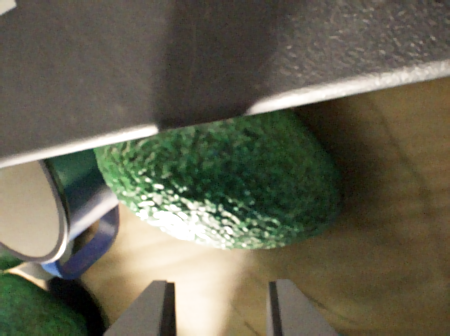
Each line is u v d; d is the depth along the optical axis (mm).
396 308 321
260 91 104
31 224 348
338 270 331
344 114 285
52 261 344
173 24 107
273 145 246
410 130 270
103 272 455
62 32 123
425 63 86
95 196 306
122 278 445
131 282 441
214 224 249
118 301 462
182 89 113
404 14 84
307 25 93
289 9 94
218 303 399
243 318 392
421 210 285
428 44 84
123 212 408
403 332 325
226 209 245
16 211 352
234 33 101
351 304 337
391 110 270
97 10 115
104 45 119
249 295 379
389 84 92
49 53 128
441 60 84
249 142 239
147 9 109
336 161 287
